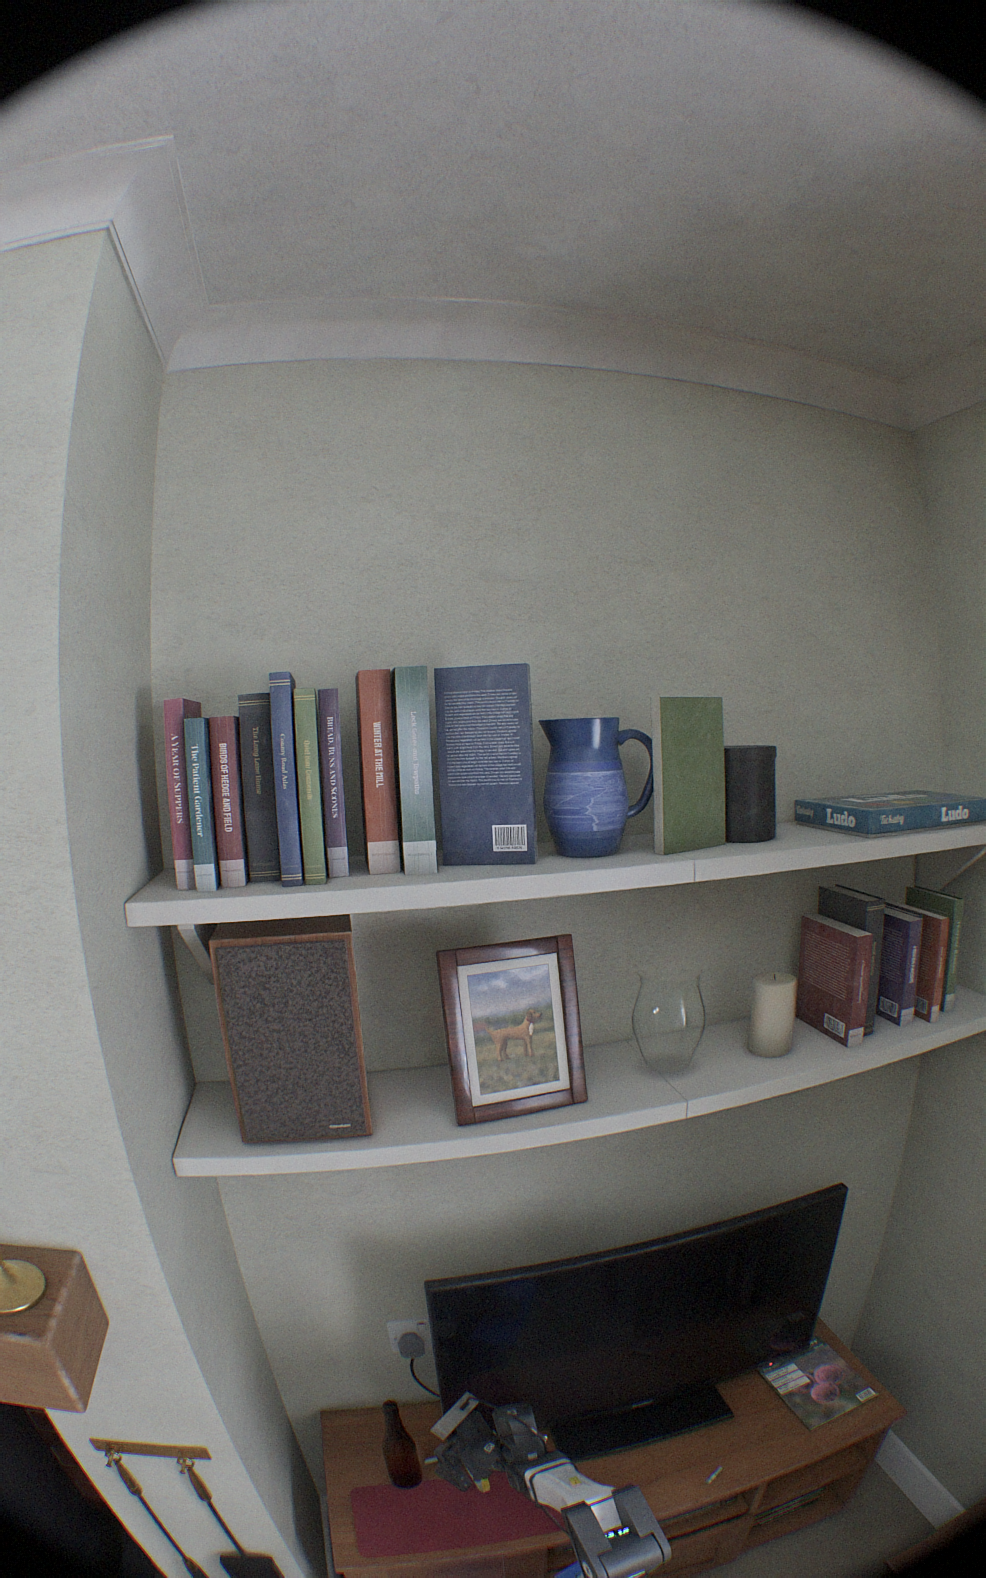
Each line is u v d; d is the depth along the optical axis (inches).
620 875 35.92
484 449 41.86
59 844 24.71
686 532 44.89
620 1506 22.87
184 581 39.19
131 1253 26.49
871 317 36.13
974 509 43.44
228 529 39.39
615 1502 23.32
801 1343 45.35
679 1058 43.54
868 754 49.19
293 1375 45.13
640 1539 21.04
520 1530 33.00
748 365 43.83
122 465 31.05
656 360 42.92
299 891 33.29
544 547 43.18
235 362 38.01
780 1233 42.98
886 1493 42.33
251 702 34.72
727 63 16.70
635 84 18.78
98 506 27.88
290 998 34.14
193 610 39.48
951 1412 40.58
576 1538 21.26
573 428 42.79
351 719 41.93
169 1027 37.43
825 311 36.50
